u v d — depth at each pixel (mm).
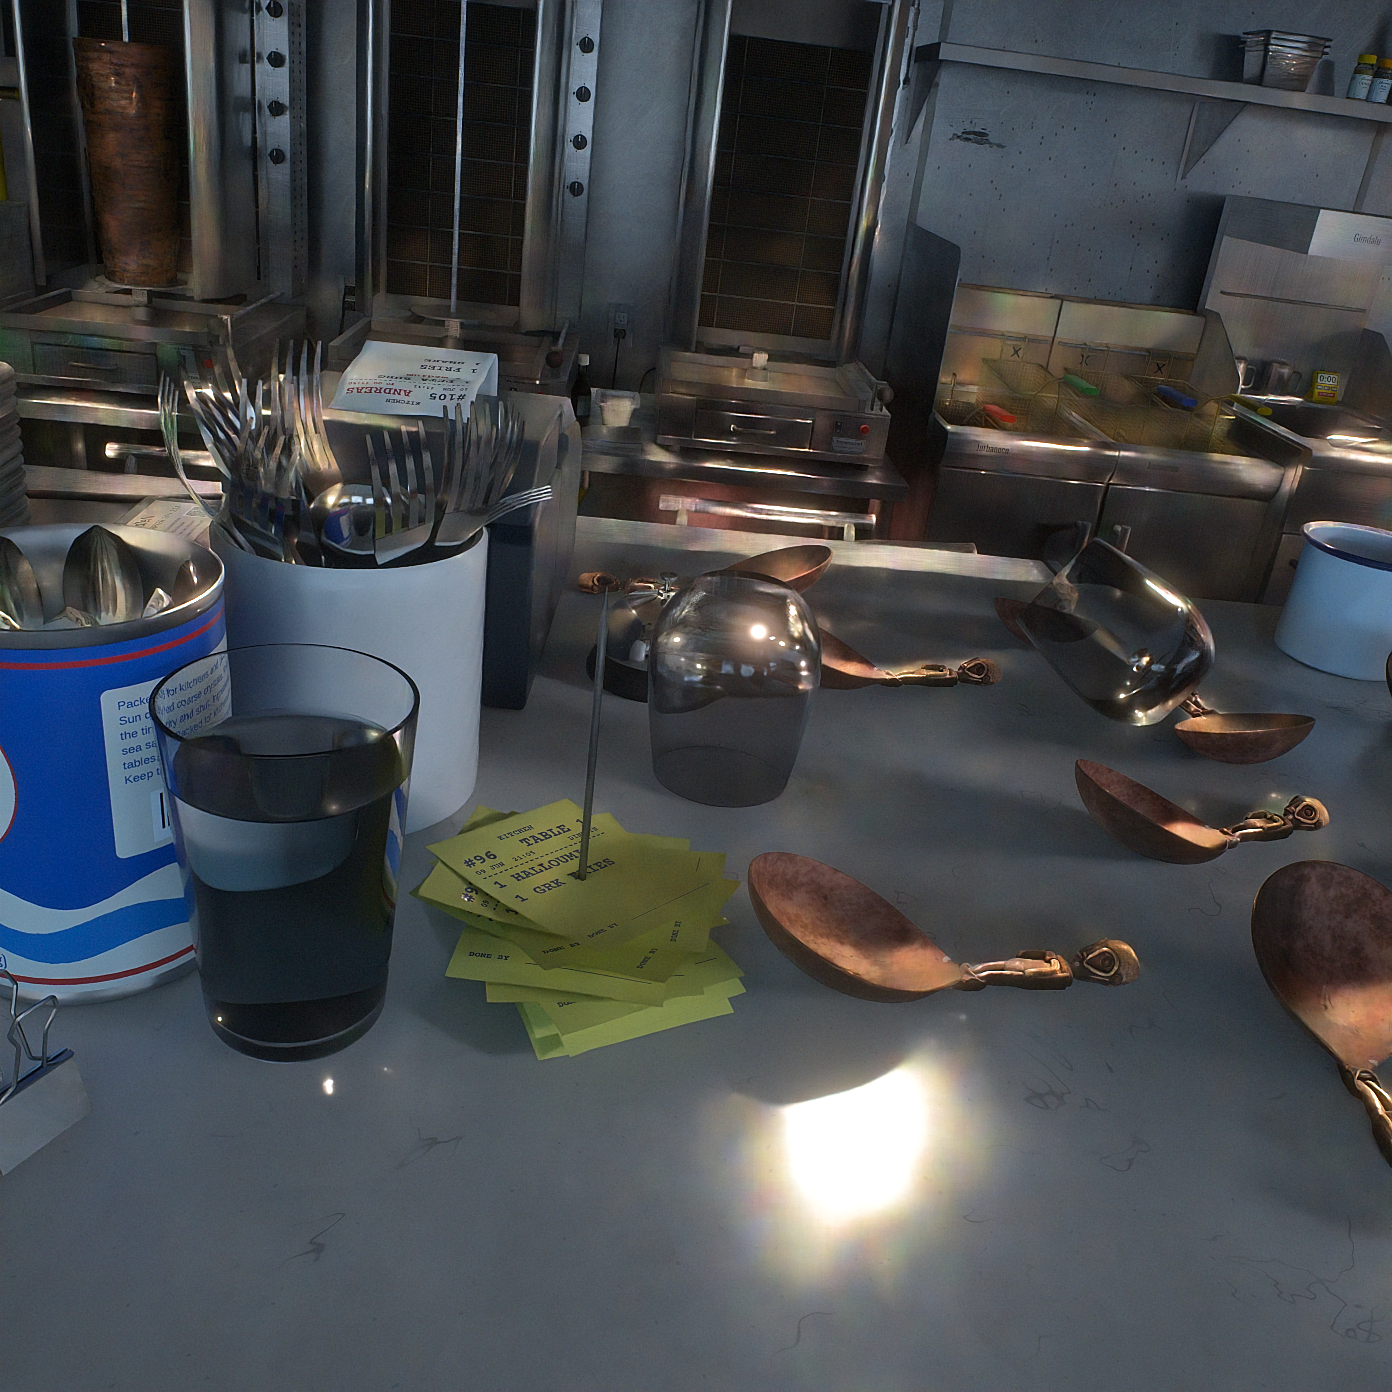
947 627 852
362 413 643
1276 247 2949
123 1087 394
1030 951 501
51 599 458
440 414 643
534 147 2643
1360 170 3323
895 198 3317
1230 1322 359
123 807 402
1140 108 3241
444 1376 318
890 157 3031
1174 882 581
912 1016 471
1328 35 3179
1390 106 2979
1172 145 3282
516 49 2911
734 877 544
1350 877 521
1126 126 3259
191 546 449
